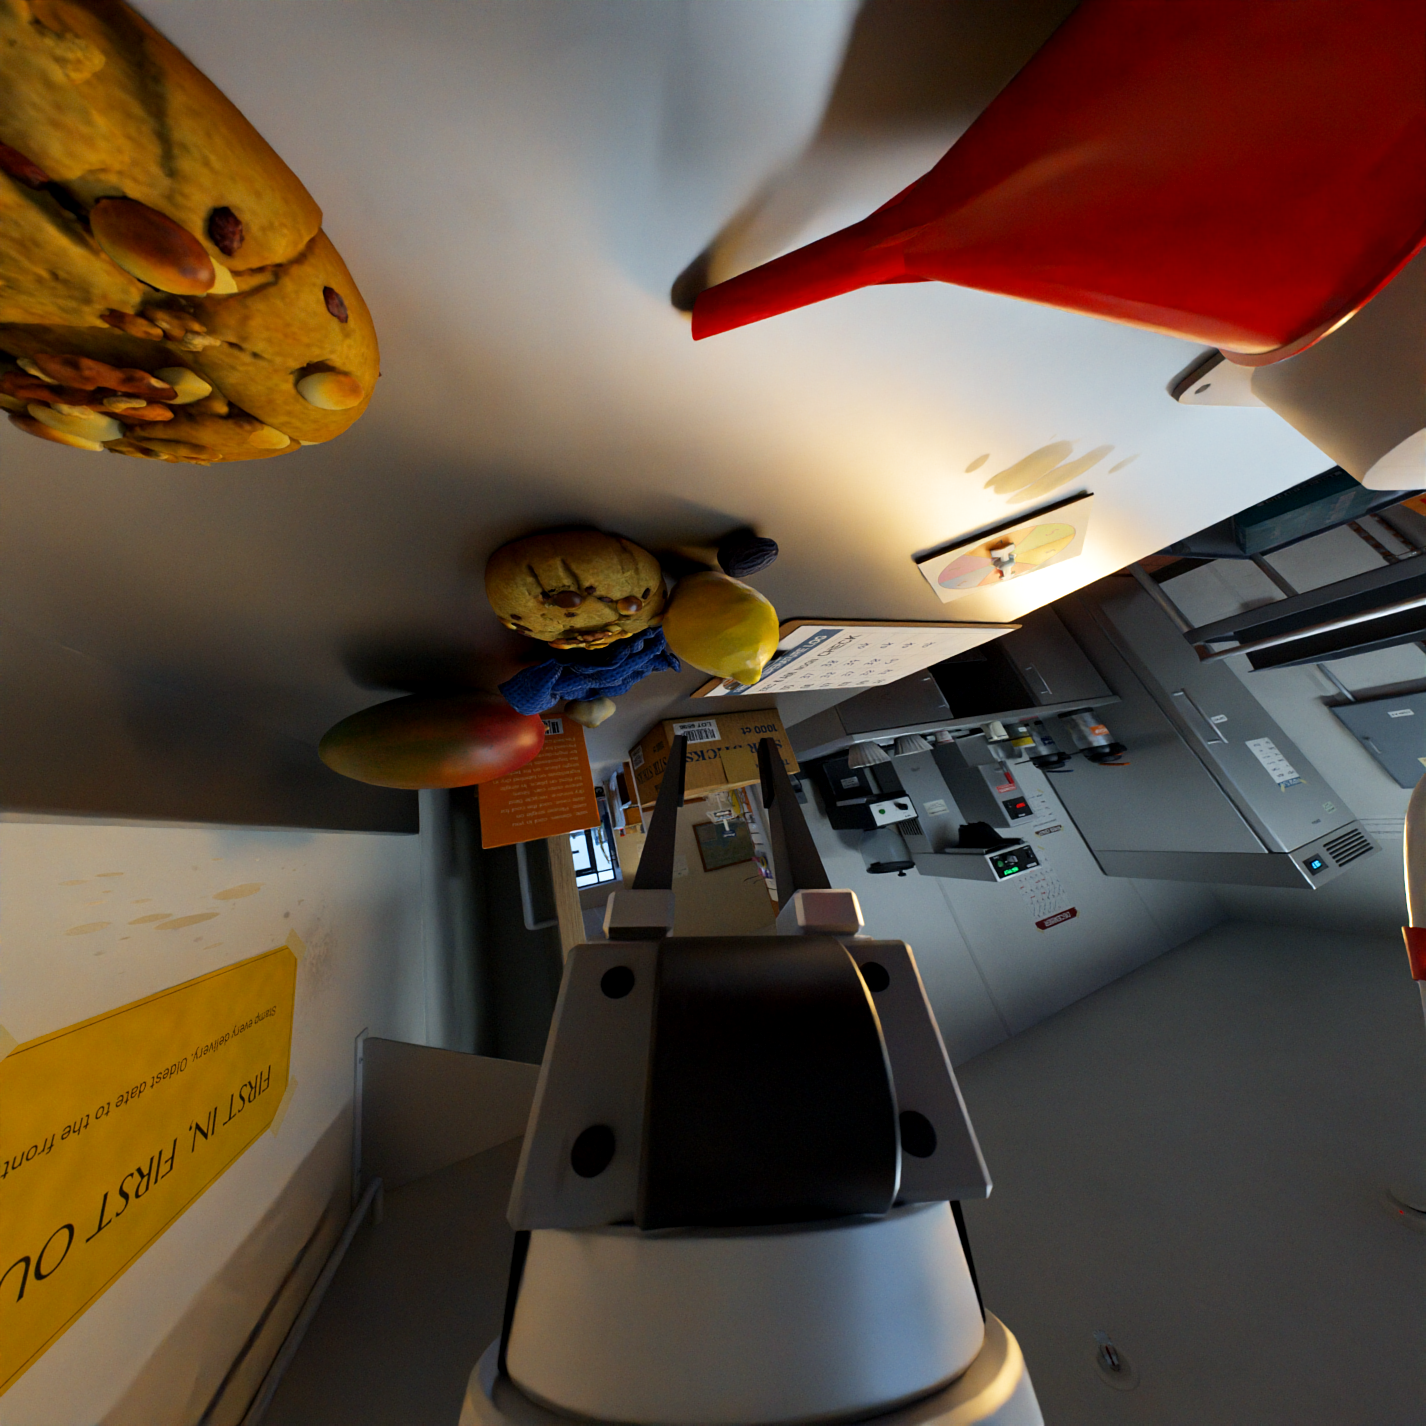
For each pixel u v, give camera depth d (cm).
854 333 14.5
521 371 13.6
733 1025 7.0
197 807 29.3
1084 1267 105.4
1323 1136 125.1
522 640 31.5
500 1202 44.3
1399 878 210.3
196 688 29.2
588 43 8.2
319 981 46.9
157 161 7.1
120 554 17.5
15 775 19.4
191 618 22.1
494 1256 38.5
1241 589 244.4
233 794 32.8
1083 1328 94.6
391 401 13.8
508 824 44.0
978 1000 198.6
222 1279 30.2
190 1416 26.7
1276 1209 109.5
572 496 19.1
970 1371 5.8
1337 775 222.9
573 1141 7.0
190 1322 27.5
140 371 8.9
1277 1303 92.5
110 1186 23.9
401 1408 29.0
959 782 235.0
